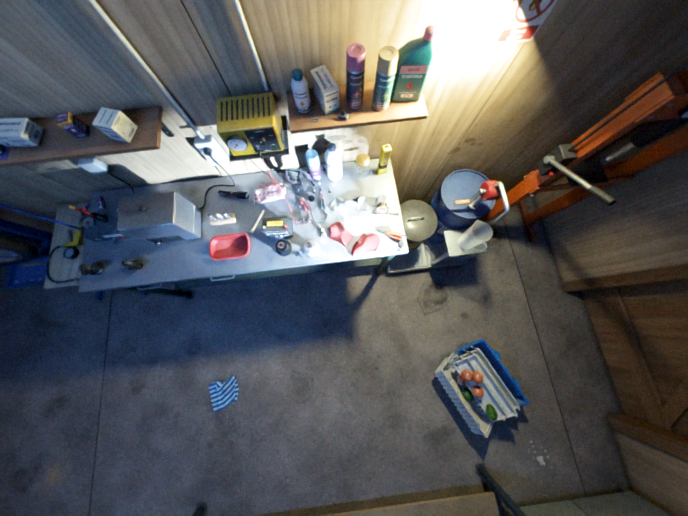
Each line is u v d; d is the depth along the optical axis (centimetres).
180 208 124.0
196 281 205.5
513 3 80.1
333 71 95.3
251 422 197.7
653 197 151.3
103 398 203.2
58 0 66.5
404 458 190.5
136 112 99.1
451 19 82.8
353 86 88.6
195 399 202.2
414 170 171.8
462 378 185.9
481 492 184.7
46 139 96.5
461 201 154.7
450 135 140.4
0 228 147.6
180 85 93.1
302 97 90.6
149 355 210.8
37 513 185.0
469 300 218.6
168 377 206.5
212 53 83.8
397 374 204.9
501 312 215.8
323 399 201.1
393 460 190.3
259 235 140.8
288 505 184.3
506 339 210.4
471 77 105.4
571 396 199.4
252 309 219.0
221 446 194.0
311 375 205.5
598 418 195.4
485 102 119.9
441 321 214.6
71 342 214.2
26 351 212.8
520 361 206.1
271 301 220.5
